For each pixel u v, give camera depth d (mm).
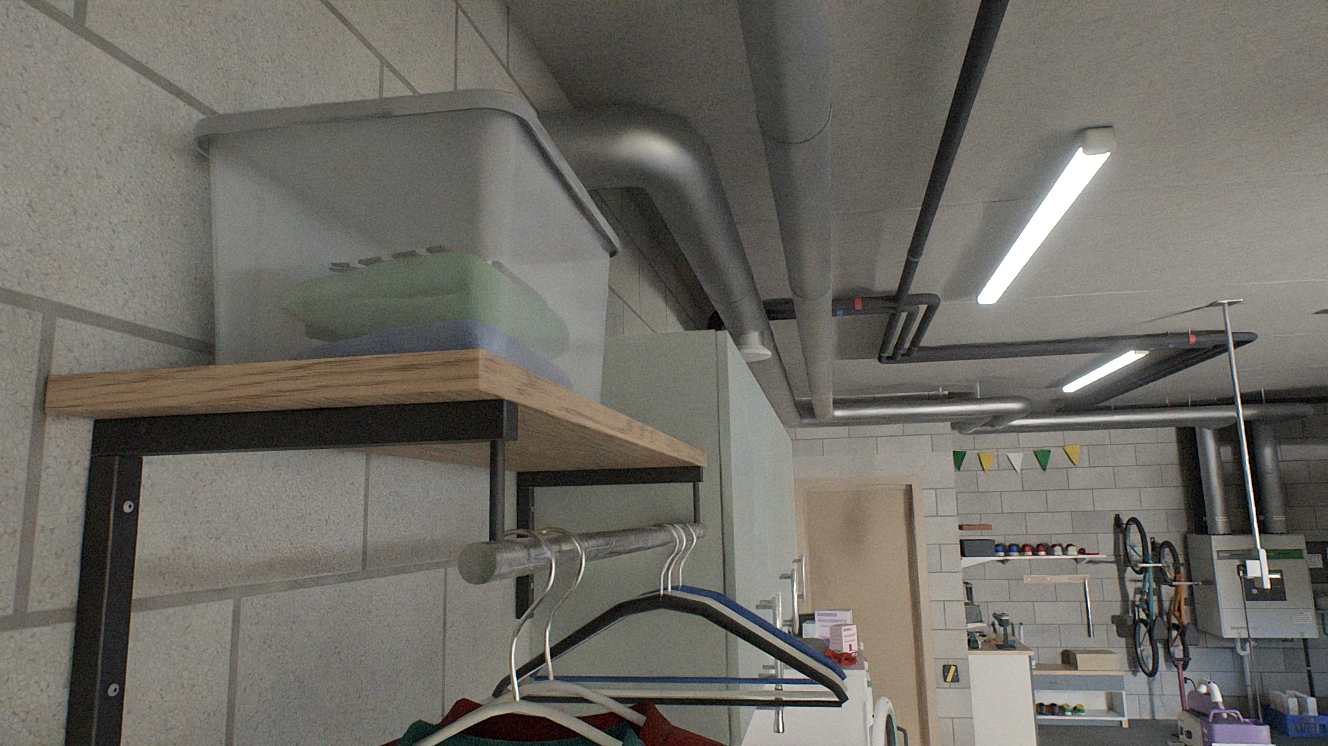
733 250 2115
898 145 2050
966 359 4563
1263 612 6930
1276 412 6559
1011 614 7777
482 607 1217
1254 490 7366
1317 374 5969
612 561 1393
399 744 559
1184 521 7638
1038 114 1906
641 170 1554
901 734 6139
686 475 1321
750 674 1496
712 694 1039
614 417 803
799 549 6366
